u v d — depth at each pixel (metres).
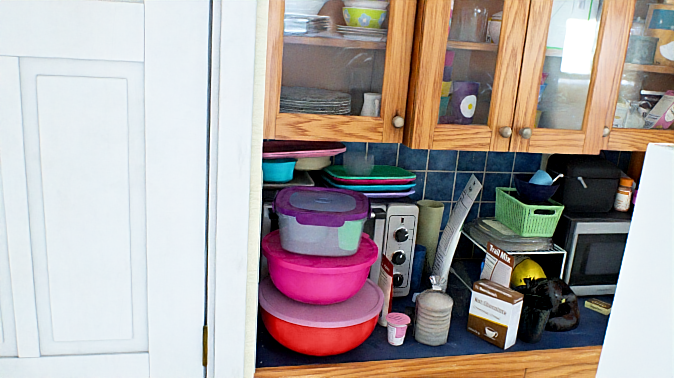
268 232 1.526
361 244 1.403
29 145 1.027
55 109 1.014
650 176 0.409
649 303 0.408
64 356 1.142
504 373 1.468
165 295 1.152
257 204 1.139
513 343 1.487
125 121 1.047
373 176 1.700
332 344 1.298
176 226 1.118
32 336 1.115
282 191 1.398
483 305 1.492
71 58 0.995
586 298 1.793
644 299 0.413
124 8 0.991
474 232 1.780
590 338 1.549
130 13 0.995
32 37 0.971
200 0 1.014
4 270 1.078
